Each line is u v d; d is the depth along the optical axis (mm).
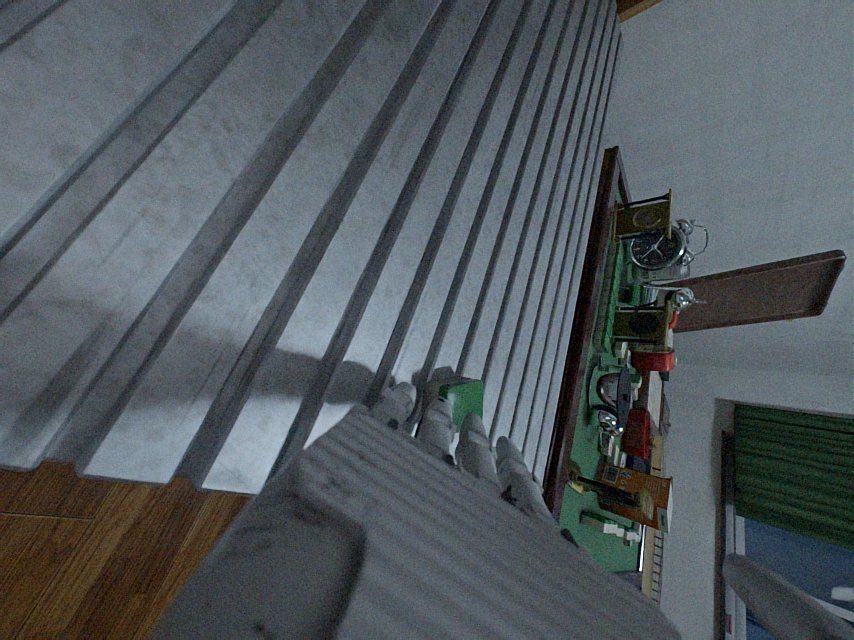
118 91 99
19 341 86
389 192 180
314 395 157
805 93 866
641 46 897
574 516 546
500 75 277
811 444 1718
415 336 197
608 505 639
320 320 150
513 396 290
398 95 198
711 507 1898
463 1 231
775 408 1946
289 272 151
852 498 1560
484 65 252
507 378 284
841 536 1533
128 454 101
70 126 92
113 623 676
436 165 210
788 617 75
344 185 173
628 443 780
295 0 140
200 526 788
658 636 51
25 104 86
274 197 134
